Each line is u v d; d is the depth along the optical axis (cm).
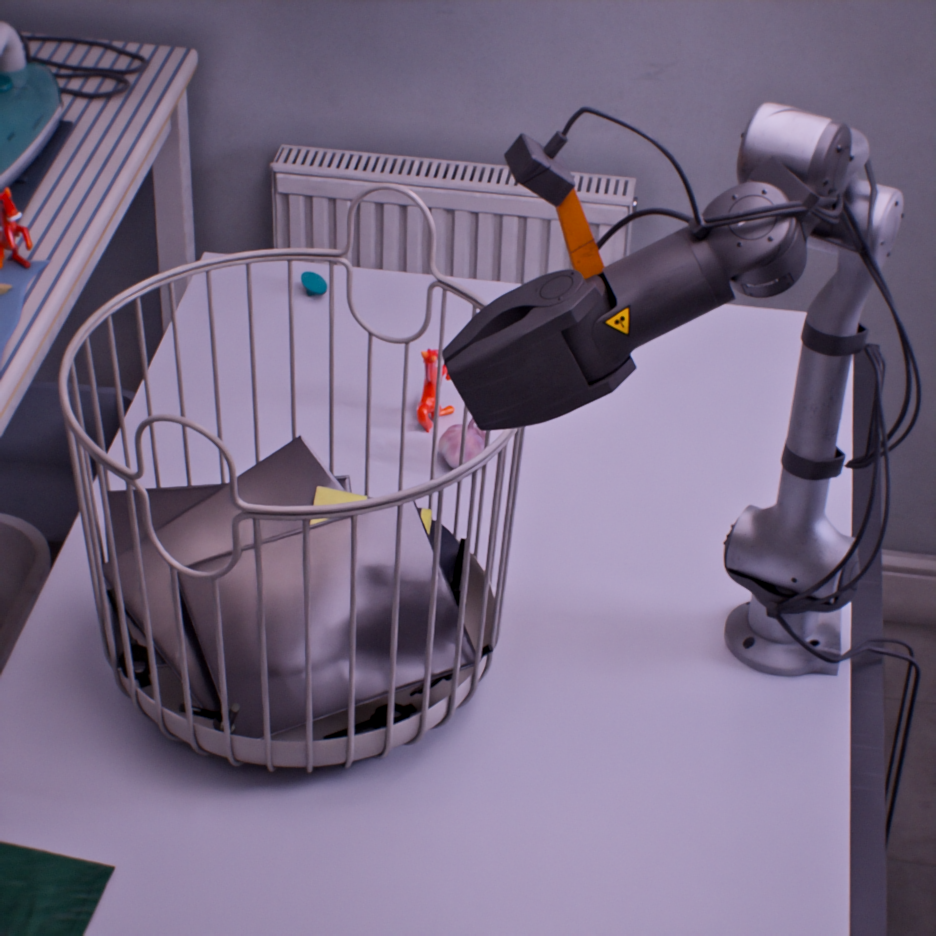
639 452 234.3
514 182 303.2
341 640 194.4
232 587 194.4
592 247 161.6
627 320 160.3
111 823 188.3
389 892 182.7
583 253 161.7
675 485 229.7
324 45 302.3
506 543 190.5
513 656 207.1
